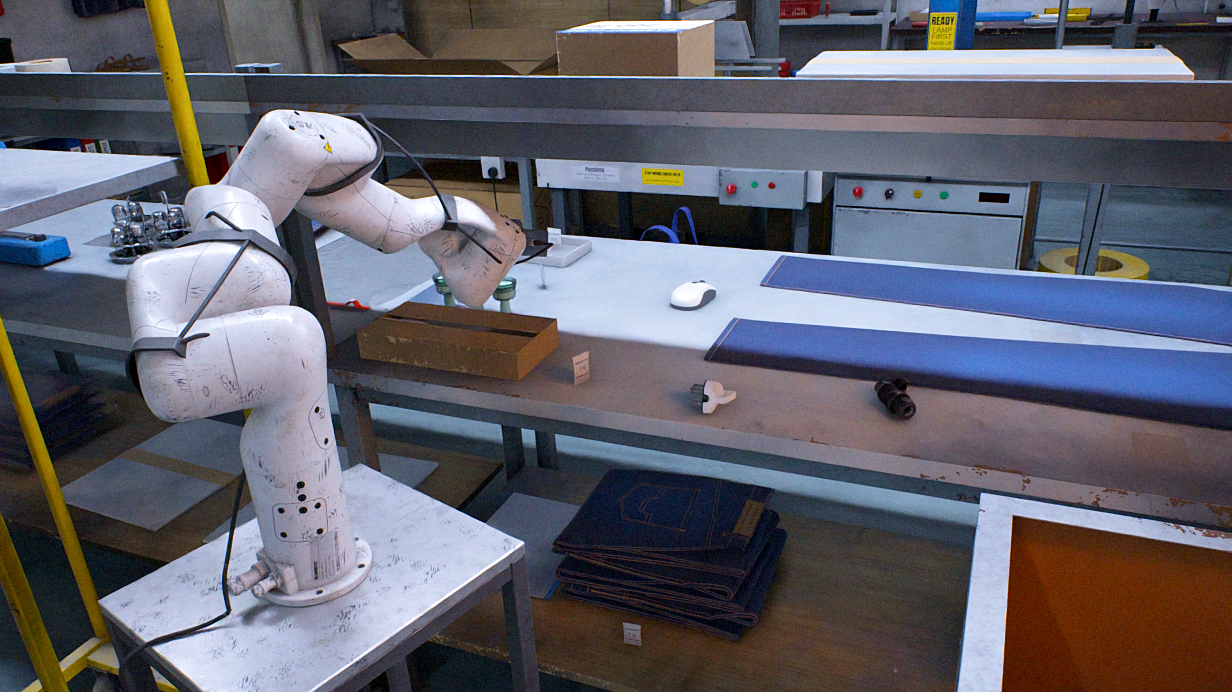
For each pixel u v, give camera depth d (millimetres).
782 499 2601
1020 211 2948
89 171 1282
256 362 897
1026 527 1064
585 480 2329
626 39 1231
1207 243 4308
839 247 3206
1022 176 1246
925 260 3109
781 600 1882
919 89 1066
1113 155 1194
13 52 4821
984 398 1395
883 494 2597
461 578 1030
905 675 1680
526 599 1114
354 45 4020
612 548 1819
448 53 4272
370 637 951
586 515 1923
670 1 3165
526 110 1270
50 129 1937
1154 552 1017
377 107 1362
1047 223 4699
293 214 1534
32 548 2578
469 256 1364
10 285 2126
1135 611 1054
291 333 913
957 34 2802
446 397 1539
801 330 1648
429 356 1589
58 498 1842
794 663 1721
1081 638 1093
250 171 1096
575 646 1793
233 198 1028
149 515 2273
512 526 2155
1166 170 1177
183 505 2305
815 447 1306
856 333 1625
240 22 7020
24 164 1350
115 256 2222
